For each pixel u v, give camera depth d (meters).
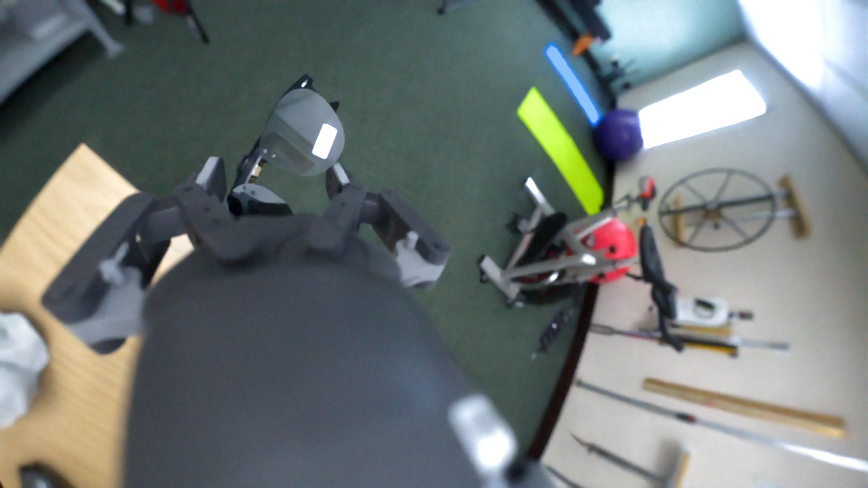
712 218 1.370
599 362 1.667
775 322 0.783
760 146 1.222
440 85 1.439
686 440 0.873
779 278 0.851
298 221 0.083
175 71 0.662
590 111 2.860
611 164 2.840
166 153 0.664
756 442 0.581
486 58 1.740
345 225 0.081
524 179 1.785
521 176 1.769
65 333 0.130
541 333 1.713
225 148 0.799
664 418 1.052
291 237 0.075
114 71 0.508
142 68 0.578
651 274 0.582
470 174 1.489
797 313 0.690
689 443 0.850
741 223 1.207
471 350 1.372
